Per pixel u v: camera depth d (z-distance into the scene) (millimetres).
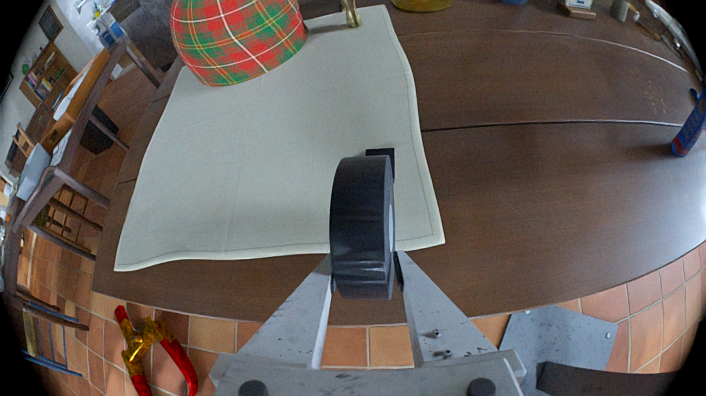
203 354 897
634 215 160
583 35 264
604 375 348
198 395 818
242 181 253
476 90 247
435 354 77
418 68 275
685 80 193
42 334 1085
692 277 521
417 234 198
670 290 573
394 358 792
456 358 72
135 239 253
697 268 516
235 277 212
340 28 339
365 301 185
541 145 209
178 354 892
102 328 1021
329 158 243
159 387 845
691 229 127
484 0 325
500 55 265
